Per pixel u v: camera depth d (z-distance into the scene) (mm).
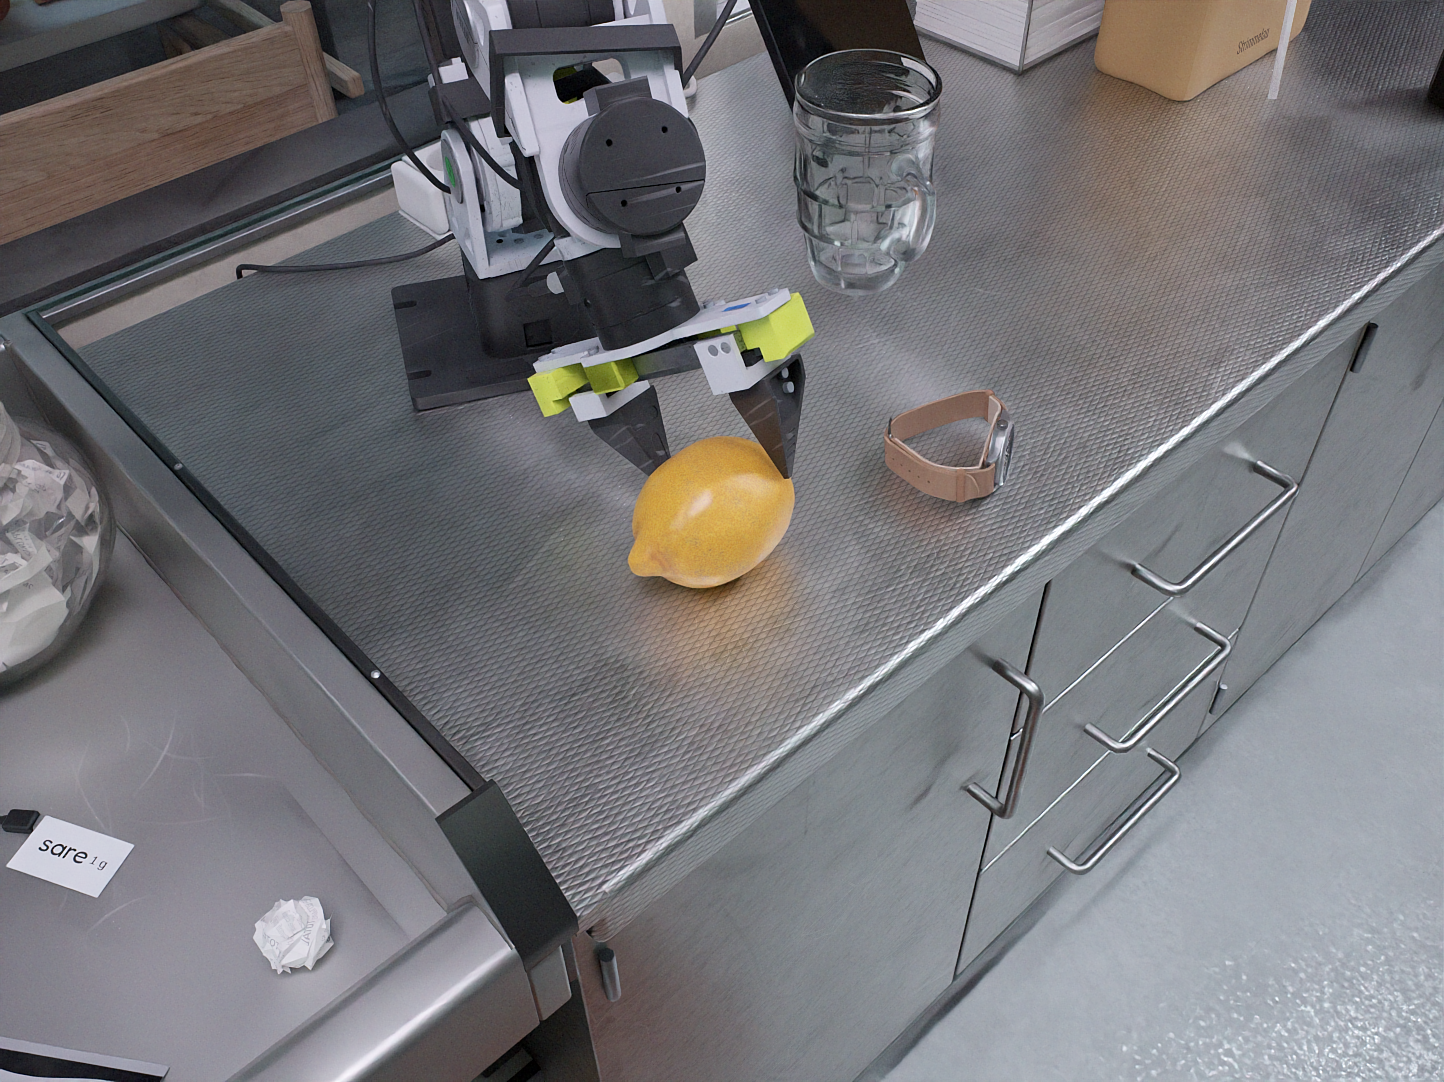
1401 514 1524
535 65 575
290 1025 579
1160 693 1176
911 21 1008
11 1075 560
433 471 770
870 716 668
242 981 594
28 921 617
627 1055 750
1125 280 896
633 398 708
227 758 681
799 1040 969
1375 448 1251
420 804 544
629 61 589
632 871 581
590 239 598
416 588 703
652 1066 787
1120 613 962
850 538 724
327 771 674
